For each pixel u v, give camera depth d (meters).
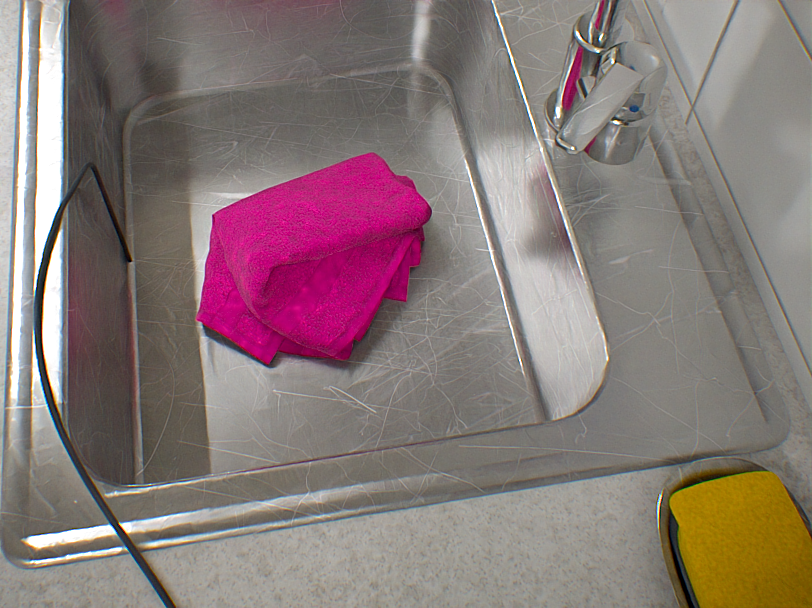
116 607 0.579
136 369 0.845
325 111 0.998
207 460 0.801
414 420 0.817
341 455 0.627
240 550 0.596
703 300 0.682
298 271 0.850
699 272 0.694
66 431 0.639
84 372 0.702
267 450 0.804
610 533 0.599
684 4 0.742
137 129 0.989
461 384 0.834
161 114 0.999
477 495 0.611
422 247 0.908
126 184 0.950
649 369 0.654
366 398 0.828
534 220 0.790
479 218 0.925
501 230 0.885
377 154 0.968
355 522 0.604
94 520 0.605
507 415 0.818
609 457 0.620
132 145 0.978
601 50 0.684
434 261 0.900
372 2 0.959
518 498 0.611
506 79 0.827
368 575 0.587
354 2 0.956
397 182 0.903
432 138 0.977
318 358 0.849
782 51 0.614
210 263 0.880
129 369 0.838
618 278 0.693
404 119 0.991
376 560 0.592
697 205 0.724
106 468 0.711
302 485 0.615
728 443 0.624
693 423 0.634
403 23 0.987
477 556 0.592
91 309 0.751
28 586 0.586
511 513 0.606
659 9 0.789
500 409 0.821
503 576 0.586
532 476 0.614
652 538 0.597
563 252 0.730
